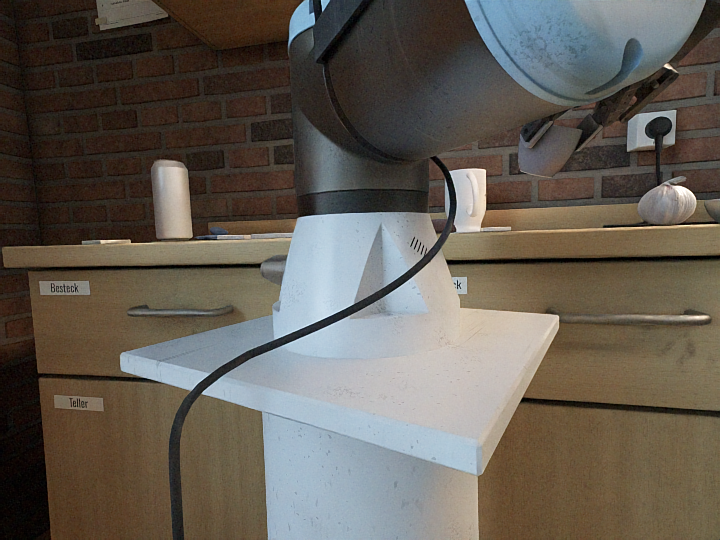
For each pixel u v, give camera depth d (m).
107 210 1.115
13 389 1.094
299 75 0.234
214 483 0.543
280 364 0.206
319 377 0.185
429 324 0.220
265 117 0.990
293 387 0.174
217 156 1.024
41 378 0.593
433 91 0.141
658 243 0.385
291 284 0.234
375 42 0.149
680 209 0.409
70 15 1.084
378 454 0.205
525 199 0.872
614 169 0.834
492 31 0.109
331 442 0.208
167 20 1.021
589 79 0.112
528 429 0.446
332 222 0.226
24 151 1.128
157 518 0.568
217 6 0.813
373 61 0.154
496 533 0.464
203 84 1.019
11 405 1.088
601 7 0.103
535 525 0.454
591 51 0.105
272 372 0.194
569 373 0.432
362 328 0.209
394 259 0.223
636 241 0.389
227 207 1.034
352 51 0.165
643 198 0.436
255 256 0.479
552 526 0.450
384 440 0.142
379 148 0.201
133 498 0.574
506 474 0.456
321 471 0.211
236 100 0.999
